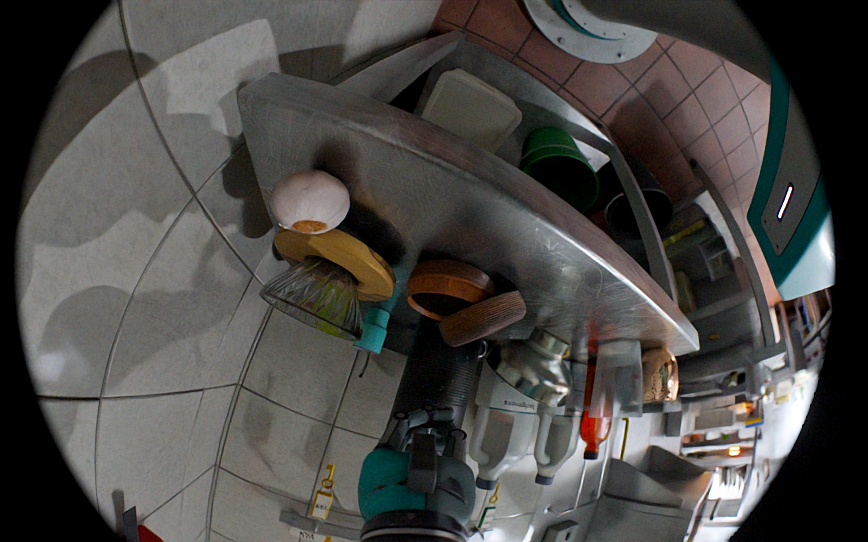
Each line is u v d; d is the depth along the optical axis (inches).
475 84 18.74
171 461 4.63
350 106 4.81
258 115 4.56
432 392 10.13
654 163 26.40
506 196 5.36
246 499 9.03
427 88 24.60
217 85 4.04
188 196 5.19
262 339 15.37
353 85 7.20
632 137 25.17
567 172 27.76
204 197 6.04
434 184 5.61
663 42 10.77
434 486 3.42
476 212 6.05
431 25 19.40
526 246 6.61
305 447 13.17
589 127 21.96
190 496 5.25
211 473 8.60
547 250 6.46
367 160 5.43
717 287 27.69
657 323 7.97
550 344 9.85
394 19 11.45
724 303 13.90
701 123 15.68
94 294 2.02
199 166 5.15
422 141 5.05
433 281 7.98
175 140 3.67
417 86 30.93
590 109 25.11
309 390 15.24
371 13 8.67
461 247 7.59
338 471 13.14
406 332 19.14
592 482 18.51
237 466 10.20
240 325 12.24
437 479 3.88
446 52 16.08
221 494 8.23
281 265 16.51
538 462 14.40
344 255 7.60
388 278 8.56
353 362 17.37
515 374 9.22
